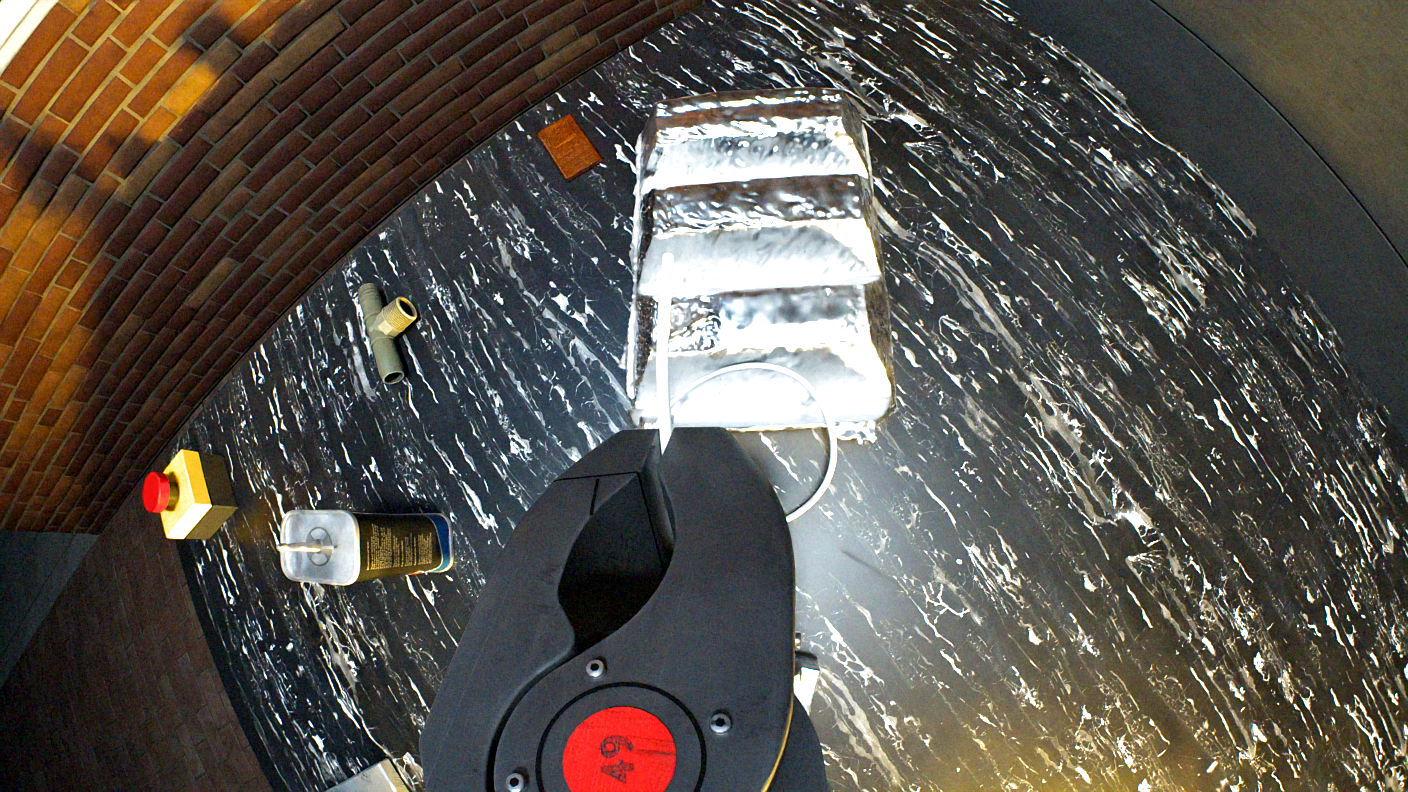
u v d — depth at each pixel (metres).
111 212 0.793
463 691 0.079
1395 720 0.193
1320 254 0.533
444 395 0.402
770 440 0.355
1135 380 0.321
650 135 0.398
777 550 0.100
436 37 1.075
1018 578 0.305
